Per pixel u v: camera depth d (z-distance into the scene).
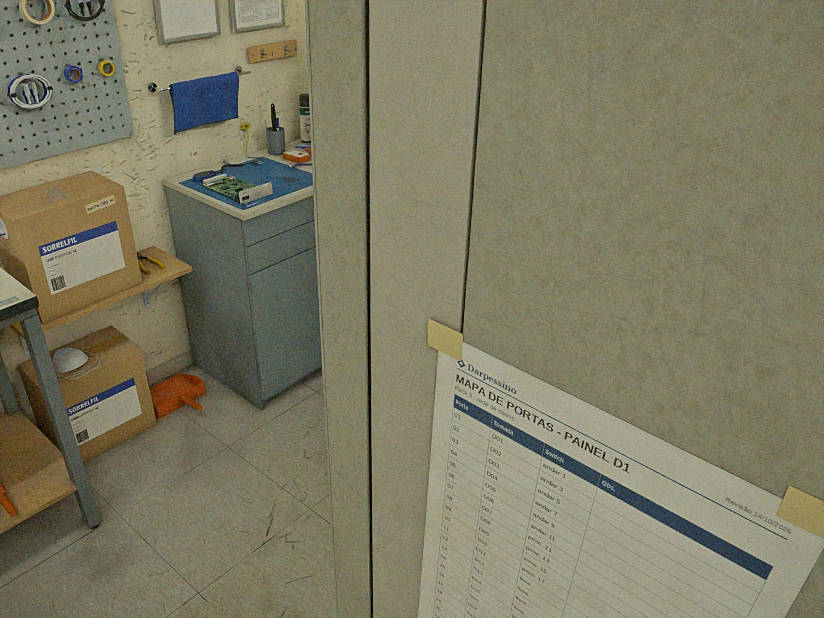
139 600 1.981
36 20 1.967
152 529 2.210
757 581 0.311
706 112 0.249
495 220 0.333
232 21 2.535
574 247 0.310
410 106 0.342
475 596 0.466
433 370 0.408
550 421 0.359
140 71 2.349
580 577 0.389
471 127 0.323
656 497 0.332
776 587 0.305
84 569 2.065
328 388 0.490
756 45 0.230
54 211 2.049
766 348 0.268
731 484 0.301
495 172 0.322
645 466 0.329
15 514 1.923
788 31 0.222
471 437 0.405
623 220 0.288
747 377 0.278
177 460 2.486
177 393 2.814
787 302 0.256
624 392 0.322
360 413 0.475
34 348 1.825
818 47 0.218
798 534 0.288
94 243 2.188
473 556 0.450
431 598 0.505
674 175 0.267
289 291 2.599
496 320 0.357
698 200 0.264
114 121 2.324
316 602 1.999
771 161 0.241
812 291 0.248
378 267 0.405
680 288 0.283
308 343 2.791
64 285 2.158
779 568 0.301
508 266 0.339
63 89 2.153
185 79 2.494
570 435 0.354
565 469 0.365
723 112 0.245
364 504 0.519
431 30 0.317
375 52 0.344
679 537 0.332
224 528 2.225
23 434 2.273
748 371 0.277
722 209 0.259
